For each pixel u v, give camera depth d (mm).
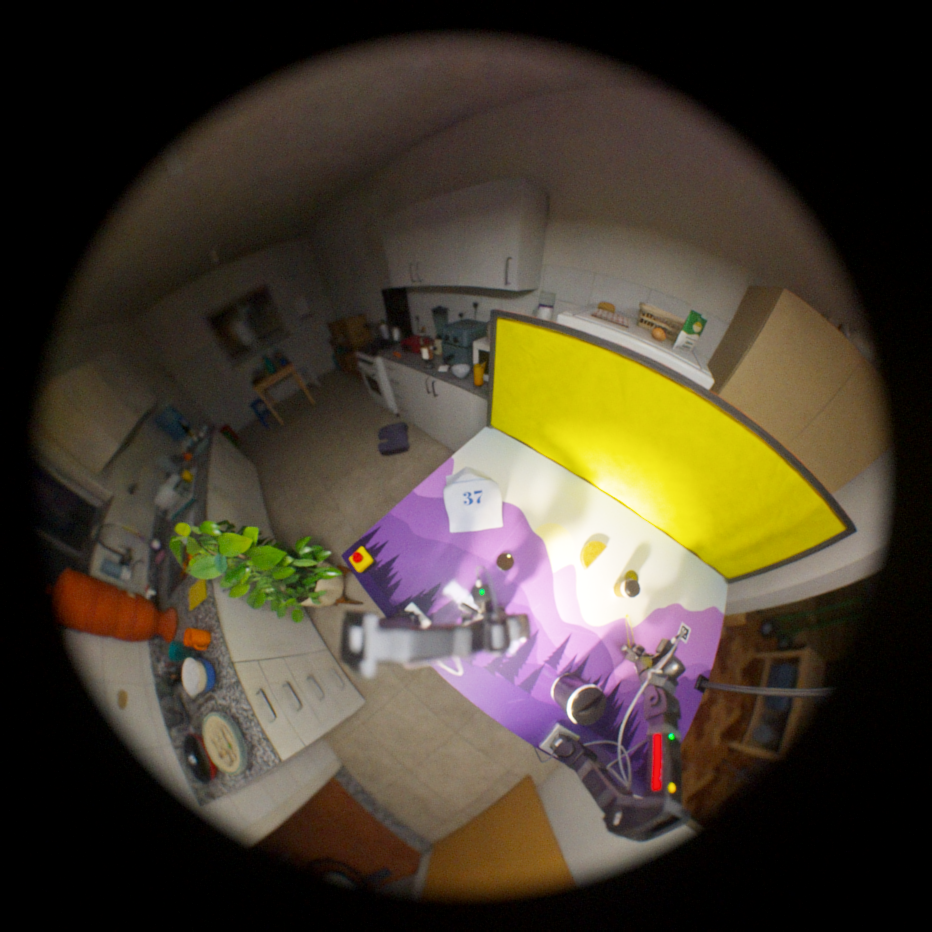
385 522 804
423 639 252
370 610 1244
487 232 698
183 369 1544
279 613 738
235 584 555
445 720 796
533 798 333
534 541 729
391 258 1145
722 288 358
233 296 1646
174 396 1384
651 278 567
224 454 1400
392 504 1777
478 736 721
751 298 254
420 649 241
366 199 1037
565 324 586
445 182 717
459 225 734
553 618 559
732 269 276
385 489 1875
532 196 514
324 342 3277
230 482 1277
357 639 247
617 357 484
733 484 372
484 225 676
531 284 909
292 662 659
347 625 258
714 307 434
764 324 210
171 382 1371
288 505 1792
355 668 195
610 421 625
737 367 355
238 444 2480
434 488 894
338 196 1029
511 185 465
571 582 624
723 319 430
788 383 215
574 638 509
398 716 802
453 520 781
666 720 143
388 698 876
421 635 255
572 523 758
